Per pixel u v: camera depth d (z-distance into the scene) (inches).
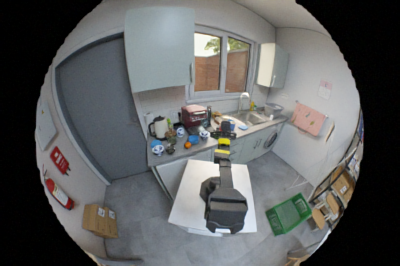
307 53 31.14
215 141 38.64
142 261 19.93
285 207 39.98
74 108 26.68
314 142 44.73
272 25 38.46
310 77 36.98
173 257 25.11
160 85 29.10
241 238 31.87
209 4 24.62
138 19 14.97
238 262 21.81
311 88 39.08
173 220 16.59
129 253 21.73
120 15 15.49
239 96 60.91
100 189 43.35
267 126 49.51
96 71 25.94
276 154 77.61
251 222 15.41
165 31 20.42
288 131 63.53
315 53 25.80
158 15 16.47
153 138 40.39
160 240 31.43
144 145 55.18
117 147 47.74
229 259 23.90
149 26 17.72
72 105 25.43
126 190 51.74
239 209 7.48
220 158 15.19
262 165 69.35
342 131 23.72
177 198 20.89
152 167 32.13
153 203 47.50
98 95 31.37
